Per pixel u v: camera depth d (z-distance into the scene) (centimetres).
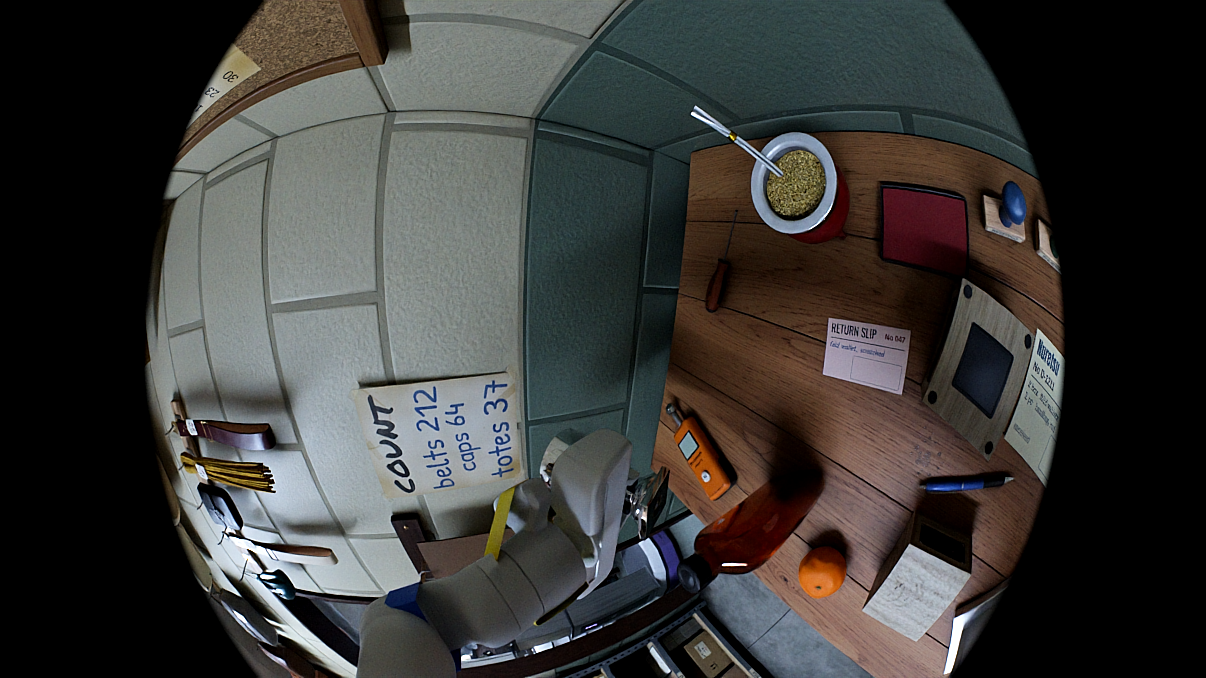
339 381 30.7
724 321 40.6
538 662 95.3
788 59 13.7
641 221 48.8
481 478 47.0
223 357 15.1
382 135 25.0
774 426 33.2
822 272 26.1
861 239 21.0
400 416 36.6
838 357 24.9
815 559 22.1
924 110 7.8
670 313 58.1
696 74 20.8
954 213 9.6
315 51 6.1
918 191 13.1
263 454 22.3
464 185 33.5
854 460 22.5
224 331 14.9
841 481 23.7
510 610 14.8
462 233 35.5
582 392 52.8
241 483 15.1
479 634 12.8
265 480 19.3
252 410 20.5
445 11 10.7
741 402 38.3
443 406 40.2
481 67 20.4
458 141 31.0
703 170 40.6
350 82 14.3
